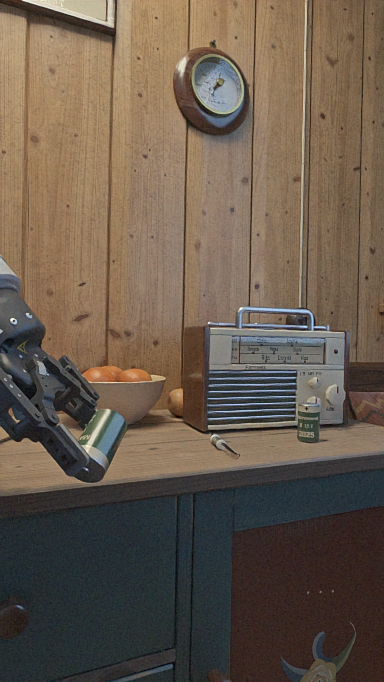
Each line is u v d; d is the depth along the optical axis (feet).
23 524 1.494
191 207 3.335
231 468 1.752
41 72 2.893
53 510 1.481
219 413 2.395
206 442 2.169
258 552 1.889
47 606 1.528
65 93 2.950
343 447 2.122
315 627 2.014
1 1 2.768
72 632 1.562
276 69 3.610
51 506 1.473
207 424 2.365
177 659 1.730
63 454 1.087
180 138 3.282
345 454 1.990
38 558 1.514
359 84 3.962
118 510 1.624
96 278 3.044
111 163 3.105
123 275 3.123
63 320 2.959
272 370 2.515
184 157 3.296
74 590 1.564
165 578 1.700
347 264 3.928
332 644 2.054
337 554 2.061
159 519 1.688
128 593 1.642
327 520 2.036
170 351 3.267
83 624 1.577
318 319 3.806
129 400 2.396
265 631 1.907
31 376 1.173
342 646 2.078
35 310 2.894
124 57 3.113
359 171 3.972
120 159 3.111
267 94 3.578
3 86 2.799
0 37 2.789
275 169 3.615
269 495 1.885
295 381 2.571
